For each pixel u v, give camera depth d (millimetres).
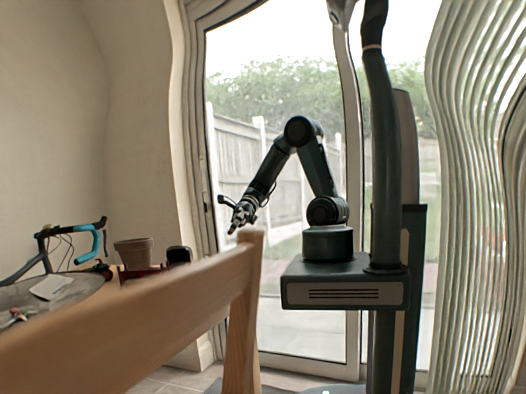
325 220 871
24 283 646
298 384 1649
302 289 662
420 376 1514
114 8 1397
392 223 597
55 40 1361
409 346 729
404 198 650
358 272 648
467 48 904
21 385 131
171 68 1364
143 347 218
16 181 1190
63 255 1556
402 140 616
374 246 630
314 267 721
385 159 566
